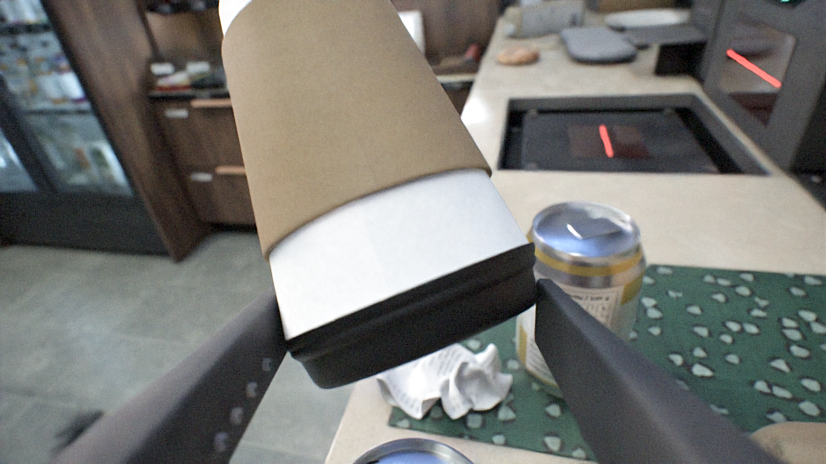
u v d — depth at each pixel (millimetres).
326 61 95
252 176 103
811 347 294
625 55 893
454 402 269
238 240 2205
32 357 1657
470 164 97
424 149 92
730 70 614
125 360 1596
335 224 87
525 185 520
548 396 283
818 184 449
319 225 89
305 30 98
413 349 83
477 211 92
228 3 112
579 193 493
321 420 1313
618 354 72
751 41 560
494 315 87
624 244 228
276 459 1225
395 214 86
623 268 221
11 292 2024
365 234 85
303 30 98
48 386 1530
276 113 96
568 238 237
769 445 216
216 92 1769
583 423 81
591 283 221
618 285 221
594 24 1271
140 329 1727
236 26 106
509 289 90
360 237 86
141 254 2186
